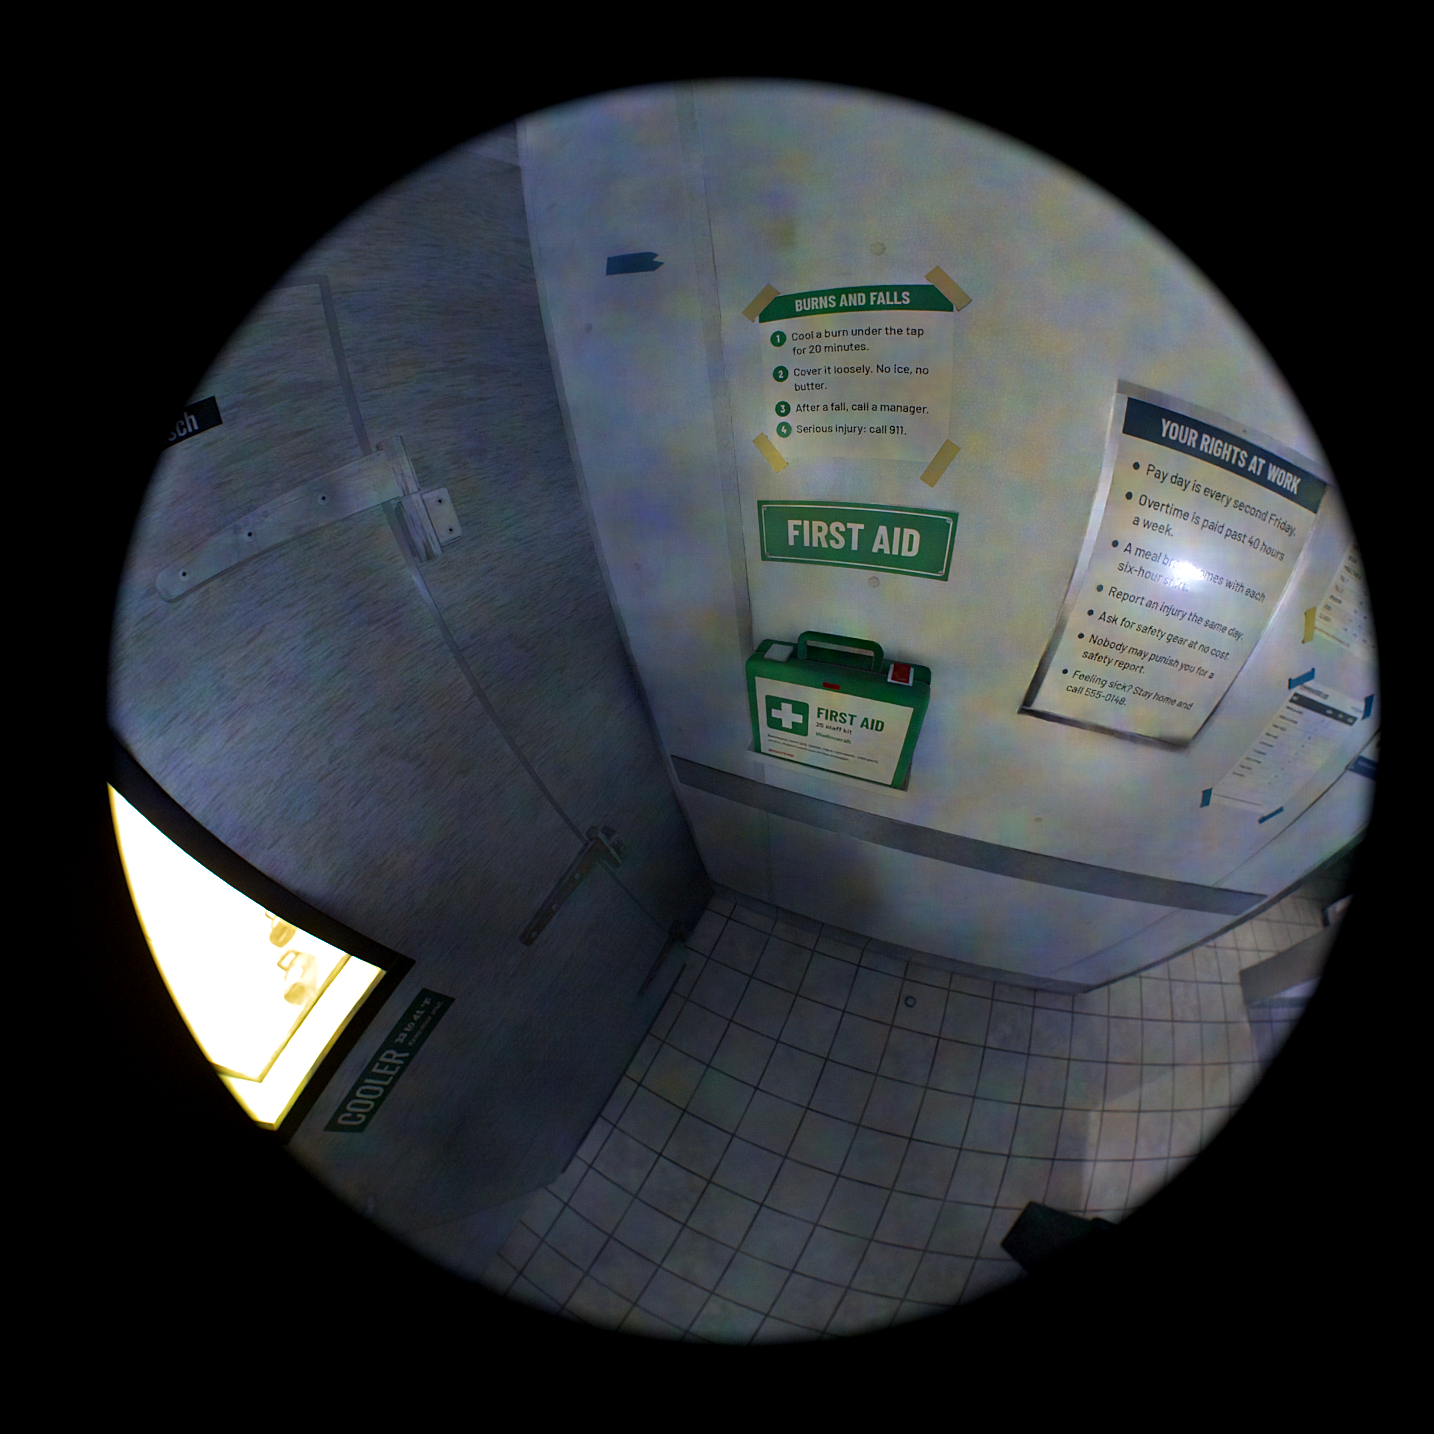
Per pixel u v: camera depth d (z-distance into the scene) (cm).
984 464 30.6
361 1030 25.9
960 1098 81.5
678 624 65.9
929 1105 82.5
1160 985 83.4
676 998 126.6
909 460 33.9
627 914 90.3
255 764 18.6
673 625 66.6
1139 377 16.2
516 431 40.3
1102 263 10.7
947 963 116.7
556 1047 66.9
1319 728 17.5
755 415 37.5
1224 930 44.8
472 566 42.0
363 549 25.8
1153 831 44.9
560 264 27.8
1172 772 37.6
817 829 90.4
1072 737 44.7
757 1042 111.2
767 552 49.0
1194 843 40.7
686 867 129.5
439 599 38.8
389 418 24.5
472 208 15.8
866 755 54.3
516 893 55.0
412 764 36.4
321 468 18.8
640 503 52.3
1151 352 13.8
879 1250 43.2
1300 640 16.7
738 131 11.8
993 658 44.4
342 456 20.2
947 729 55.1
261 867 18.5
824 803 80.9
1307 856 23.7
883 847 83.6
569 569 58.2
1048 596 35.8
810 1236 51.3
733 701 72.9
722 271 25.8
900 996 117.7
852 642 47.2
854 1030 110.5
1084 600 33.3
